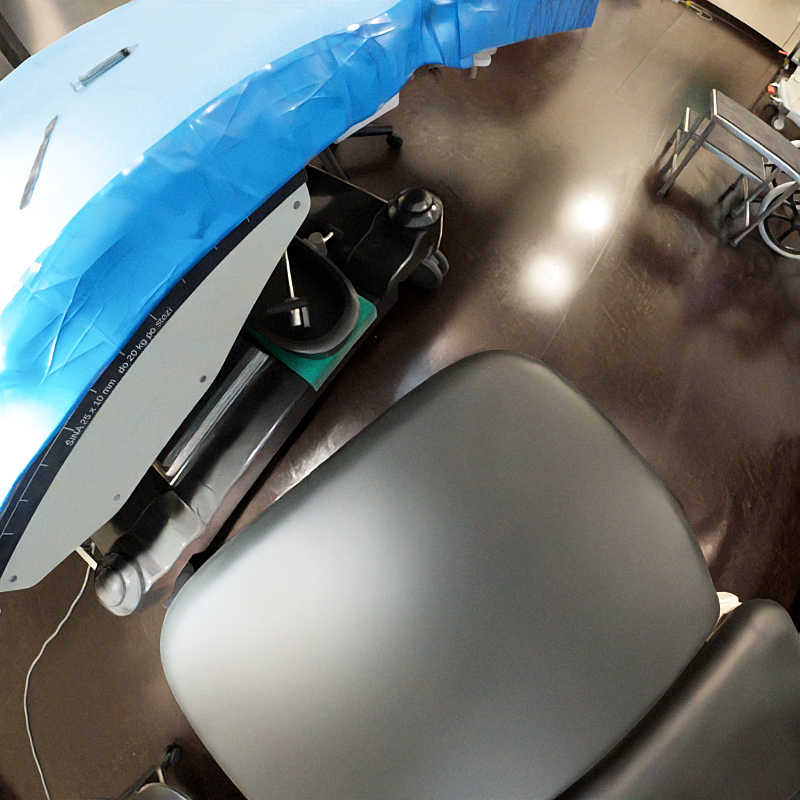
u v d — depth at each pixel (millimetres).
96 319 247
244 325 779
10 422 215
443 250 1030
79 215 199
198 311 388
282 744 304
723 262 1039
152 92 213
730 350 951
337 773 291
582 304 985
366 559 365
